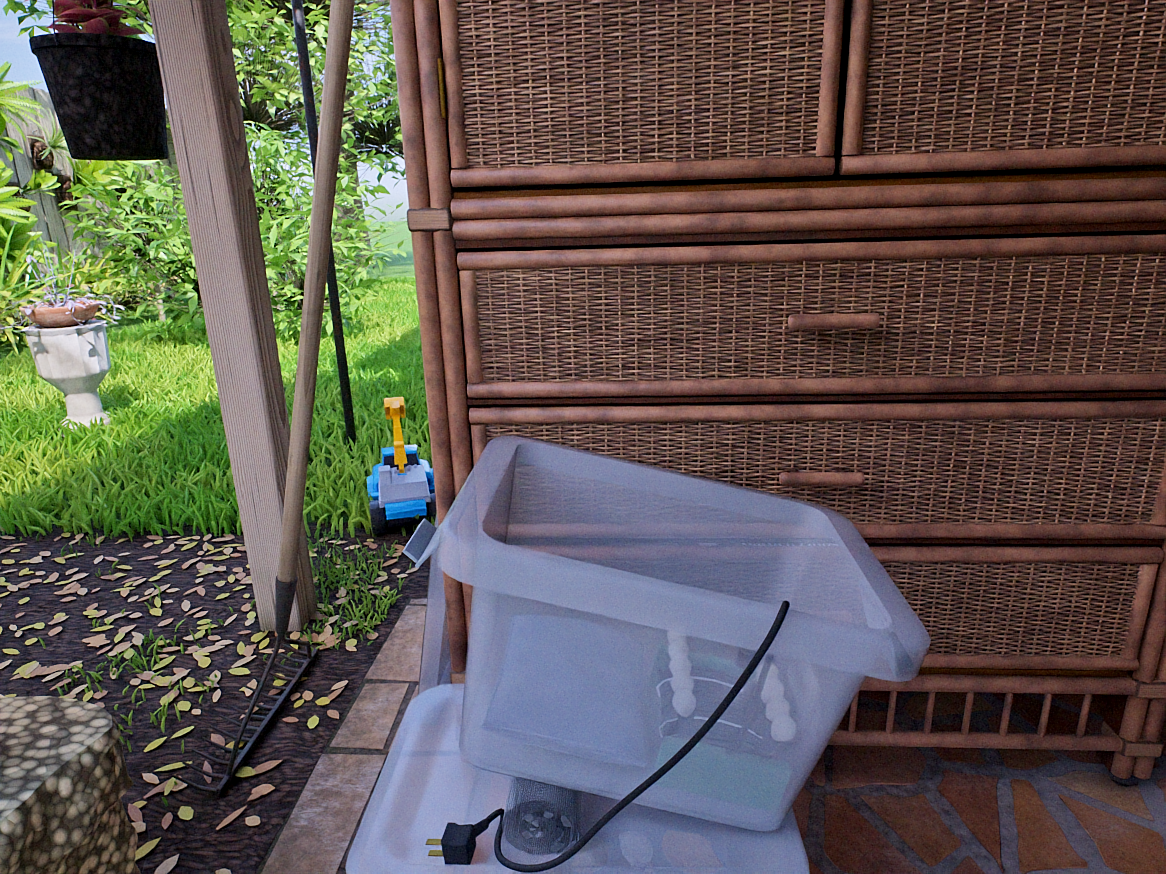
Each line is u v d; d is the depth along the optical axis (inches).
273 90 264.31
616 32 32.11
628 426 37.36
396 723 49.10
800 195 33.32
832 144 32.59
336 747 47.08
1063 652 39.51
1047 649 39.49
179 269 181.45
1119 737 41.02
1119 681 39.86
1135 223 33.11
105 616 63.19
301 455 43.56
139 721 49.96
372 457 94.83
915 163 32.54
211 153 49.23
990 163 32.37
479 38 32.51
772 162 32.96
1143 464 36.27
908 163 32.55
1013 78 31.54
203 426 109.66
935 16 31.07
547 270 35.29
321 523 80.57
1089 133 32.11
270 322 55.25
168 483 84.62
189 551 74.86
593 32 32.08
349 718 49.63
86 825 27.35
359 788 43.62
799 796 42.07
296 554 45.89
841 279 34.48
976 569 38.47
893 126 32.53
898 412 35.94
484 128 33.63
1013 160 32.25
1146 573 37.65
